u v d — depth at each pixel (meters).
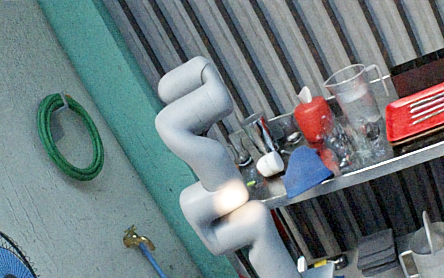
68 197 1.823
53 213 1.730
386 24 1.660
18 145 1.688
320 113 1.641
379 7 1.642
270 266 1.164
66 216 1.781
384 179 1.934
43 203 1.705
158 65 1.979
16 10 1.865
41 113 1.754
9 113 1.694
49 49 1.979
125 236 2.019
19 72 1.794
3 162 1.604
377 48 1.684
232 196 1.092
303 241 2.175
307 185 1.422
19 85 1.776
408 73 1.501
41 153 1.775
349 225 2.080
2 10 1.795
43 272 1.592
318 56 1.756
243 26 1.840
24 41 1.862
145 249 2.074
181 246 2.327
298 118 1.675
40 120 1.747
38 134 1.791
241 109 1.952
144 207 2.194
